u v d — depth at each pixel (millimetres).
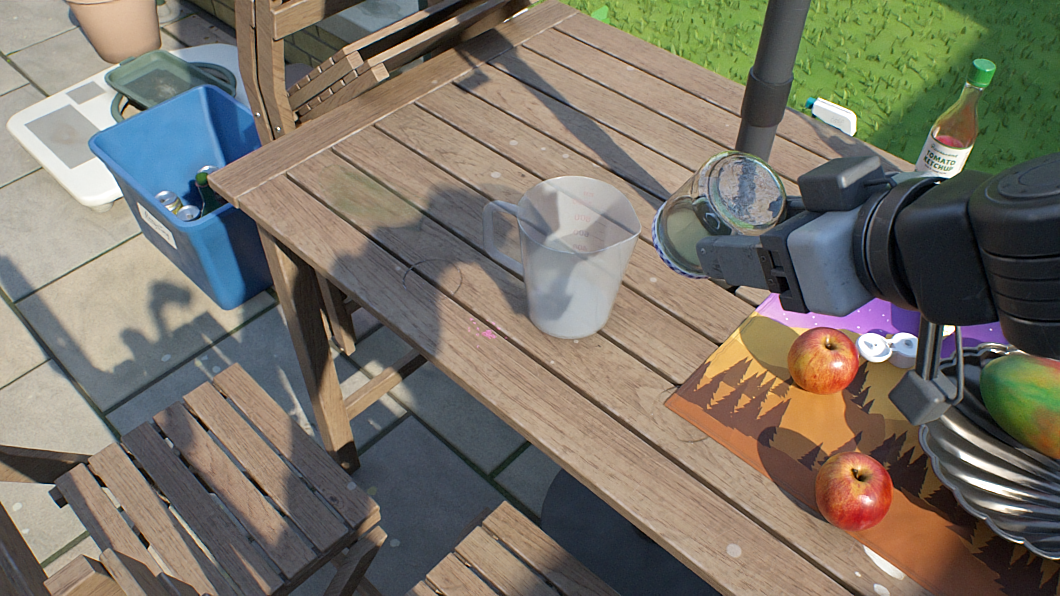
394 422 1707
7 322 1880
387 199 1075
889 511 769
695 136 1174
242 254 1829
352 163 1135
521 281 976
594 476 796
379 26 2173
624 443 822
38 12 2895
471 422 1703
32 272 1994
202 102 2032
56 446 1653
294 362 1807
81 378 1772
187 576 1002
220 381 1207
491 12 1400
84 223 2117
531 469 1627
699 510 771
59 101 2351
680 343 911
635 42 1350
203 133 2074
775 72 792
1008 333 362
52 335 1855
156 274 1990
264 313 1911
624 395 862
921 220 380
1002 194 344
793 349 842
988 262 352
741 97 1242
